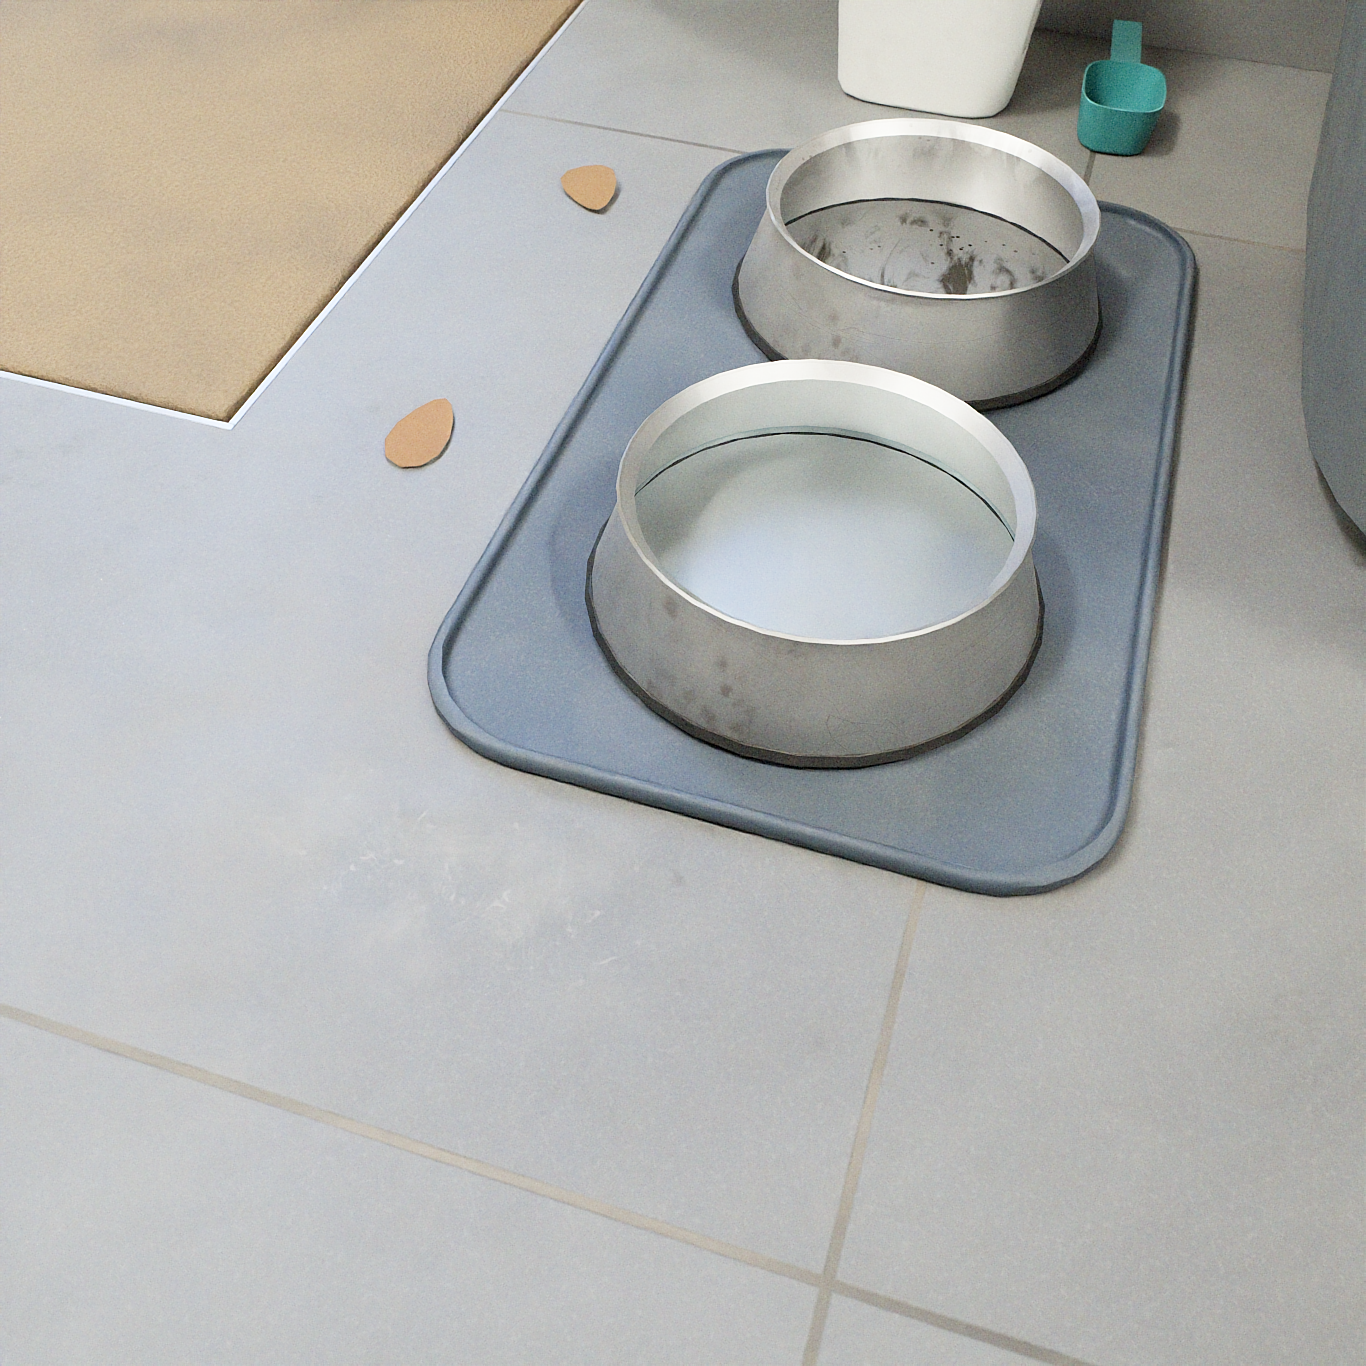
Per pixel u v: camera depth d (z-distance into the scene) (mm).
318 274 707
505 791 494
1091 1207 401
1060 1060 430
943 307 604
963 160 709
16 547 571
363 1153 407
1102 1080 426
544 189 763
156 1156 406
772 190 654
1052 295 619
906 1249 392
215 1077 422
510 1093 420
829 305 622
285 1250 389
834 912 464
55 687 522
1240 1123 418
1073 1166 408
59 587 557
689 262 711
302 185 763
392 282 701
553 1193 400
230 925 456
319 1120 414
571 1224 395
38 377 653
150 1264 386
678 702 503
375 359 659
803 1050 431
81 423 624
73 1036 430
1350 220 537
